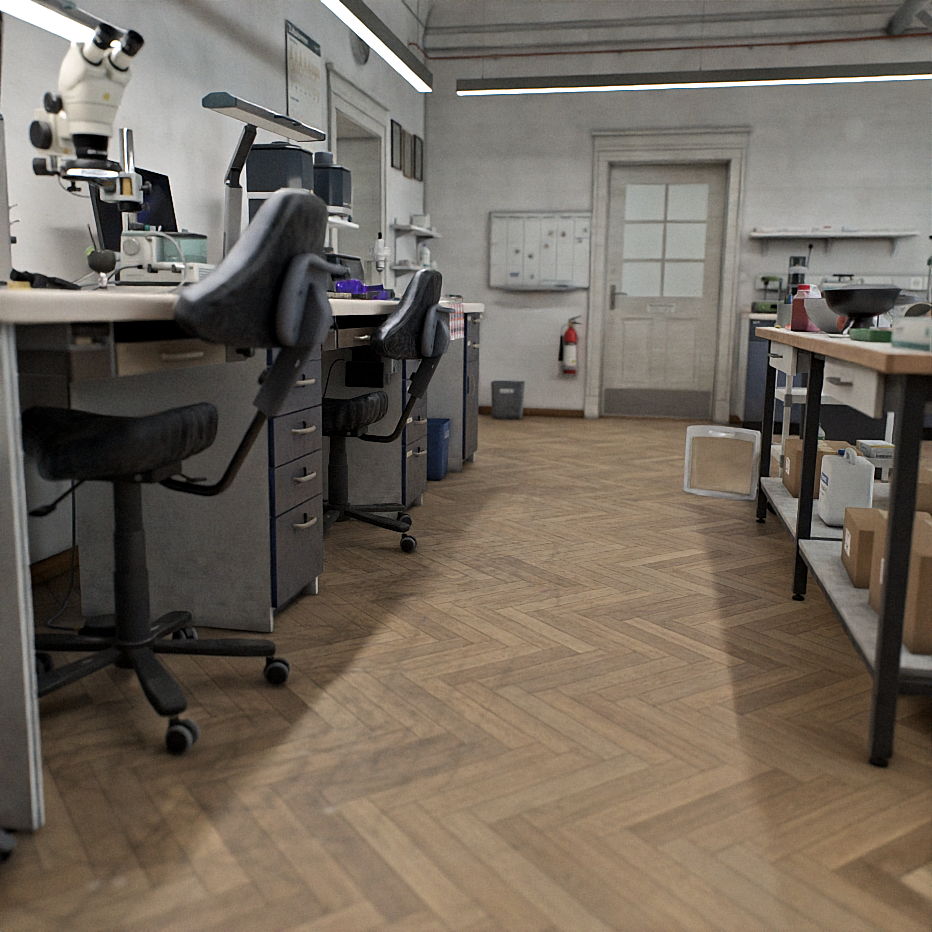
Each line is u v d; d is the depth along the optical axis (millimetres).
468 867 1566
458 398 5165
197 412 2099
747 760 1952
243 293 1808
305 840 1637
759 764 1936
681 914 1455
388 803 1761
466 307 4910
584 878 1541
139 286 2506
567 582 3183
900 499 1840
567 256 7692
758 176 7313
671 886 1525
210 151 4144
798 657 2533
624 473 5288
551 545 3672
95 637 2260
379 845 1625
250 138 3443
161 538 2672
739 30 7122
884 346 2055
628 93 7410
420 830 1673
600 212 7581
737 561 3482
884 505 3524
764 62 7176
